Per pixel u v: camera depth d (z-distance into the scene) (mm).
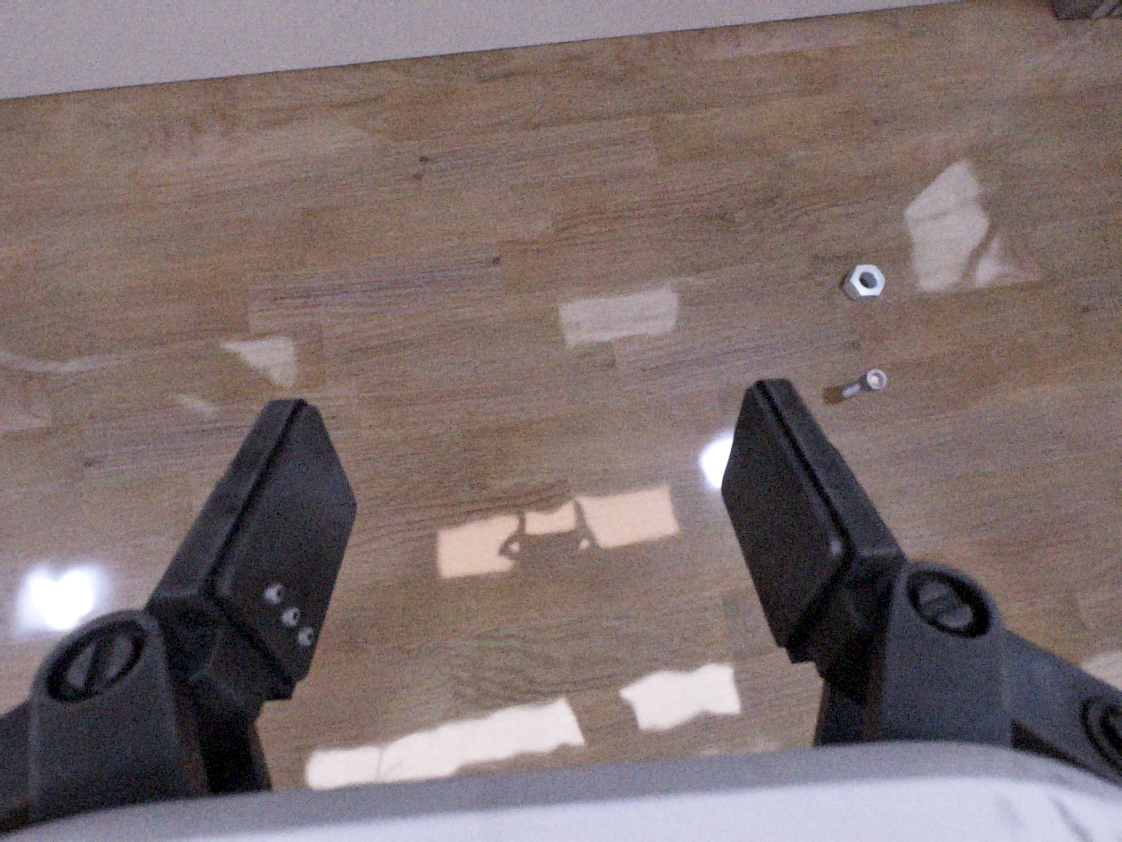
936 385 490
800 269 506
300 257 485
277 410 87
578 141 521
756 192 519
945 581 68
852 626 69
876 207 522
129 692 56
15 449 441
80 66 482
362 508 445
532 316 484
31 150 492
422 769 409
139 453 445
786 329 493
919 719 54
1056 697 61
